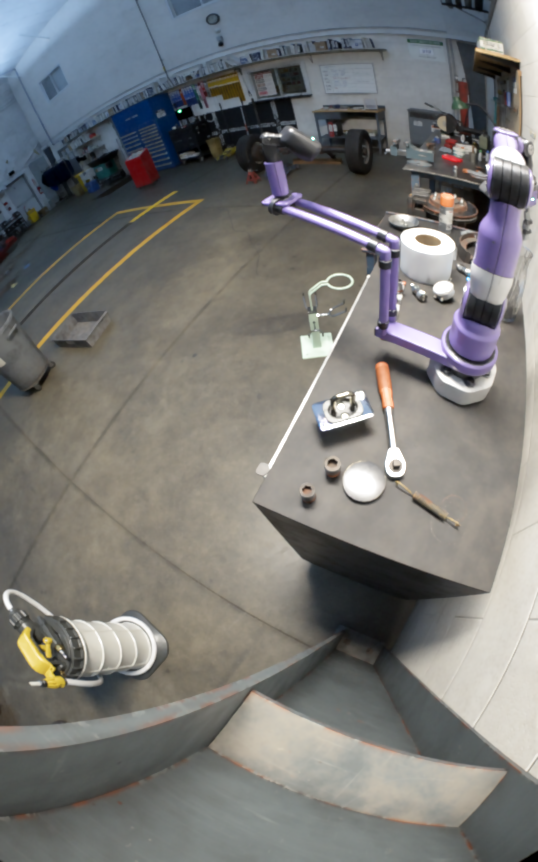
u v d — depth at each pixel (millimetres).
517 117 801
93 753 76
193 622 1369
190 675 1224
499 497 478
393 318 609
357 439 606
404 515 513
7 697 1173
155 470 1856
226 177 4601
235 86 4222
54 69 3853
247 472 1724
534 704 184
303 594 1346
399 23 1739
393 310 591
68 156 7573
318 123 4173
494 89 1384
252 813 117
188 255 3126
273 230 3029
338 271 2431
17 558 1741
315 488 577
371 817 122
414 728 380
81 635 908
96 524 1755
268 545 1502
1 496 2061
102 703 1168
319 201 3264
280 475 605
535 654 258
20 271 5173
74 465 2024
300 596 1344
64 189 9131
